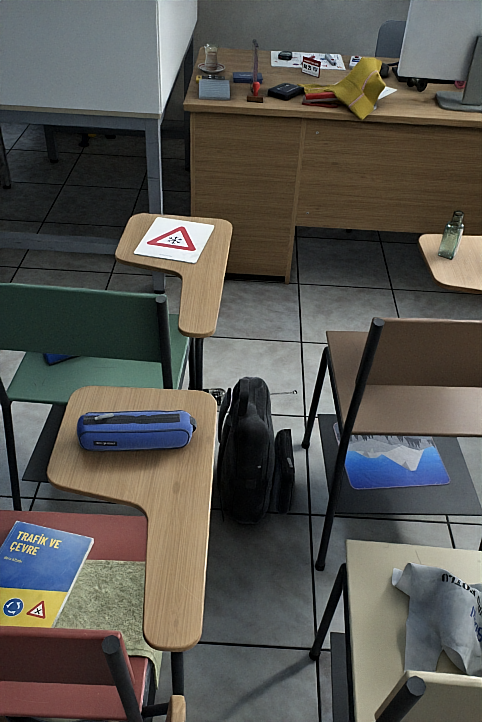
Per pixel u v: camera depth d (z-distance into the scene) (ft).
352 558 4.223
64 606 3.877
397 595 4.038
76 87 7.171
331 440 6.243
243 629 5.392
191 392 4.176
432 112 7.705
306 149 8.000
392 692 2.655
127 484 3.600
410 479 5.913
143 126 7.467
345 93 7.548
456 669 3.705
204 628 5.384
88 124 7.482
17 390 5.265
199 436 3.892
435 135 7.826
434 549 4.300
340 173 8.179
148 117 7.366
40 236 8.551
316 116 7.608
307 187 8.316
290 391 7.589
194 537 3.361
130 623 3.813
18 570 3.994
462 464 6.084
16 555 4.071
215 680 5.071
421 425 5.159
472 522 6.300
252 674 5.118
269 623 5.441
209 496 3.562
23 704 3.466
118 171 11.789
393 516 6.315
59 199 10.893
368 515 6.311
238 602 5.571
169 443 3.738
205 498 3.550
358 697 3.566
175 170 11.921
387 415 5.228
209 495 3.567
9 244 8.546
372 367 4.510
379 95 8.068
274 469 6.190
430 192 8.292
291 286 9.230
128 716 3.214
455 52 7.539
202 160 8.142
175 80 8.695
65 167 11.823
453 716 2.782
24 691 3.516
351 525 6.215
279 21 11.919
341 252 9.988
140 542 4.246
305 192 8.360
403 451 6.167
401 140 7.882
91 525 4.329
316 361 8.017
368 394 5.405
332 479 5.884
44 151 12.320
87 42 6.870
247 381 5.542
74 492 3.578
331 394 7.581
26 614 3.783
